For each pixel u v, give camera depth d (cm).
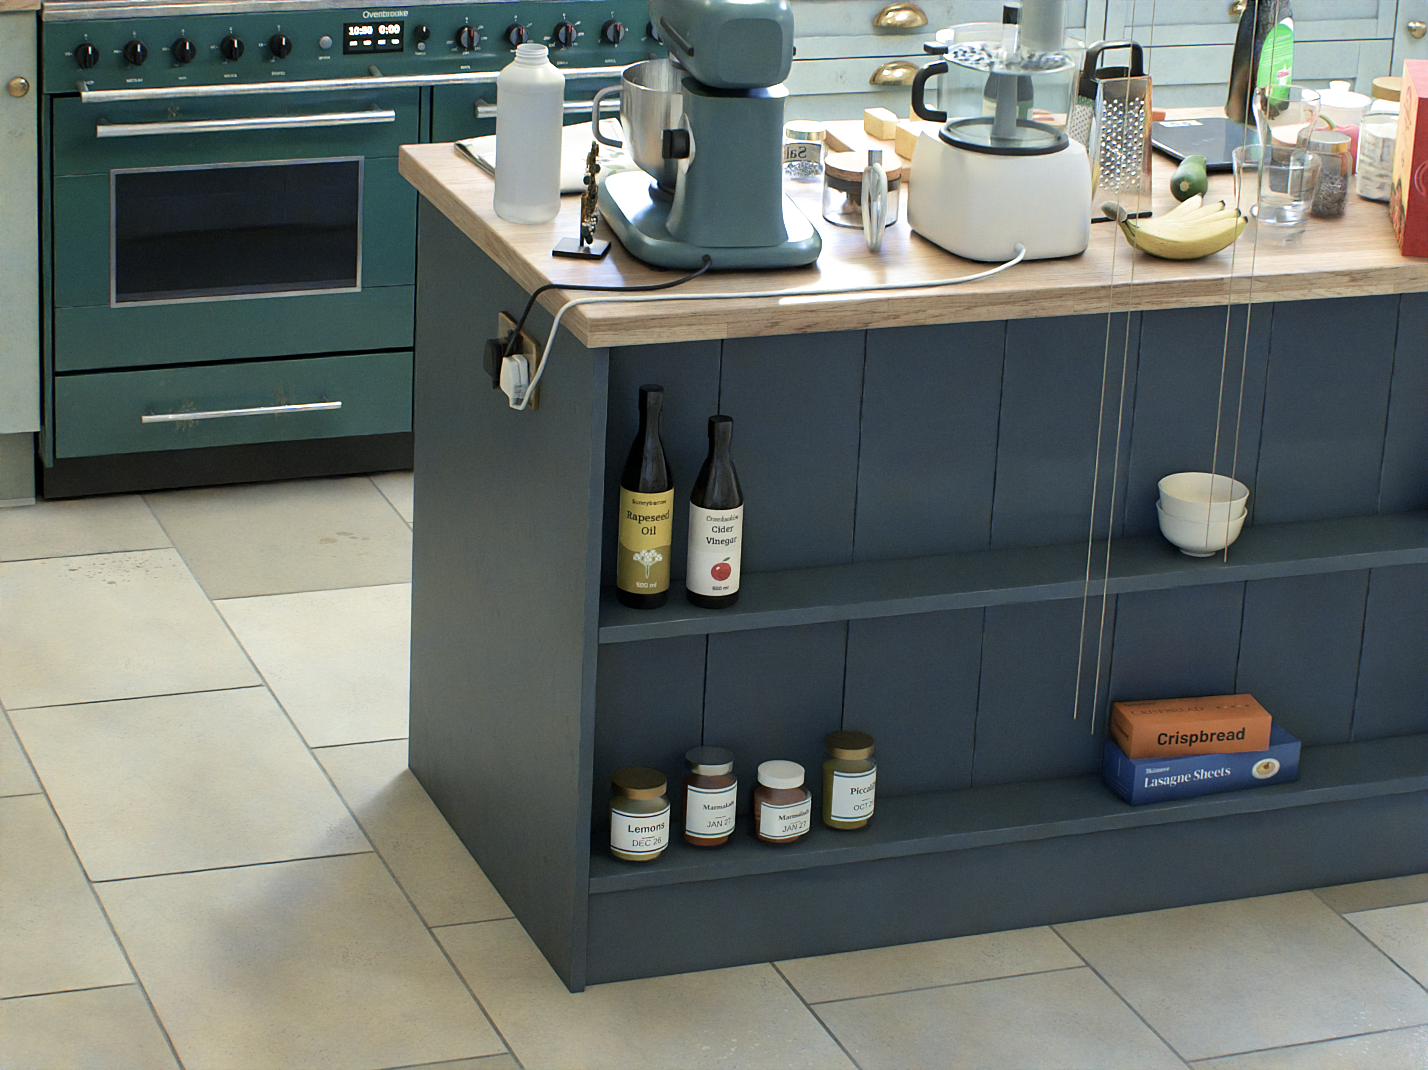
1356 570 524.4
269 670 580.5
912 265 478.2
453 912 506.5
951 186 479.7
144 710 563.8
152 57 614.7
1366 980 500.3
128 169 620.0
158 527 635.3
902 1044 477.9
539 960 494.7
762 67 461.1
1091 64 496.5
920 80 477.0
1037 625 508.5
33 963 486.0
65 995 478.3
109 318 627.8
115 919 499.0
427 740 538.7
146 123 612.9
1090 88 497.3
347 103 630.0
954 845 499.7
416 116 635.2
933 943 504.9
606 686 488.0
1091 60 496.4
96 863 514.4
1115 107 497.8
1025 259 480.9
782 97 465.3
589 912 484.8
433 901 509.3
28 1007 474.7
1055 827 504.6
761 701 497.0
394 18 627.4
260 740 555.8
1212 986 496.7
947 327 488.0
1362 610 527.1
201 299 632.4
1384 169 516.5
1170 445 506.3
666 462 471.1
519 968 492.2
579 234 483.8
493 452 497.9
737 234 469.1
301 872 515.4
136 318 629.5
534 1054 470.6
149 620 596.8
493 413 496.5
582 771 475.7
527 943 499.1
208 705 566.8
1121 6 677.6
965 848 502.3
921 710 506.4
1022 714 512.5
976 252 478.8
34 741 551.1
